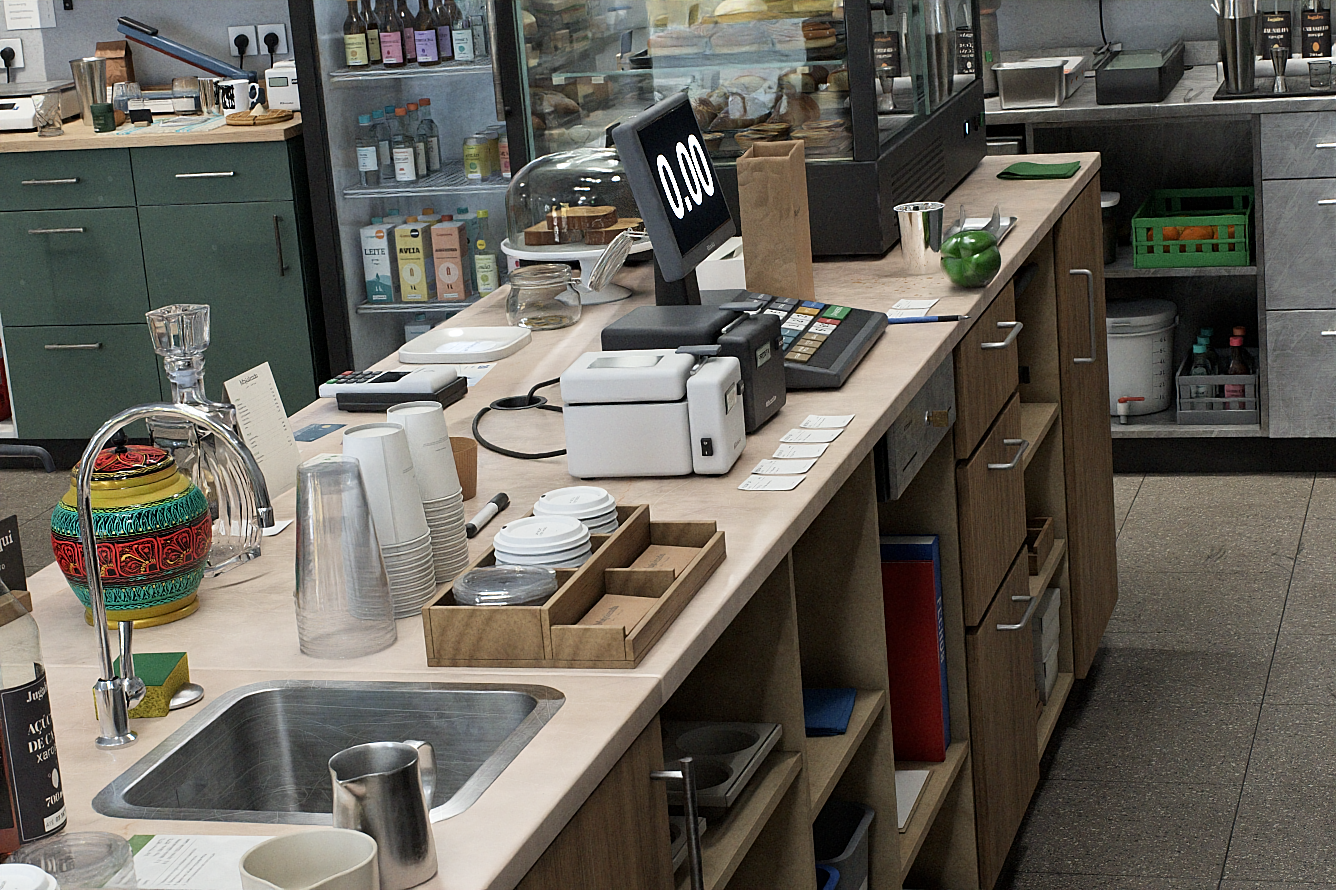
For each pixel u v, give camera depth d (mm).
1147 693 5214
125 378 7450
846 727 3378
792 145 4033
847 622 3503
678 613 2676
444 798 2537
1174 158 7027
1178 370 6680
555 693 2483
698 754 2990
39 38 7901
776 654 3075
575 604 2619
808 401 3487
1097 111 6424
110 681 2432
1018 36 7130
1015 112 6477
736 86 4920
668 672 2530
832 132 4420
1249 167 6981
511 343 3901
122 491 2750
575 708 2444
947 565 3986
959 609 3998
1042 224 4580
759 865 3149
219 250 7273
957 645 4013
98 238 7362
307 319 7258
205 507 2804
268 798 2571
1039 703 4811
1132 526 6277
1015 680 4315
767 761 3076
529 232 4211
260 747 2562
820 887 3366
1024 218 4616
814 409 3443
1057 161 5167
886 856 3572
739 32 4432
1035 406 4872
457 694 2512
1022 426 4743
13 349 7522
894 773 3555
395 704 2532
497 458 3335
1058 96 6467
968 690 4043
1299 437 6512
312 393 7307
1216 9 6828
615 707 2438
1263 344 6496
